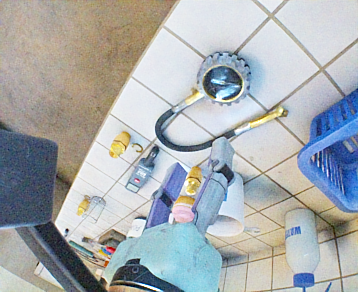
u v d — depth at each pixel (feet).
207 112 1.174
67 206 2.584
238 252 2.256
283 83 0.964
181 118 1.242
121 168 1.702
